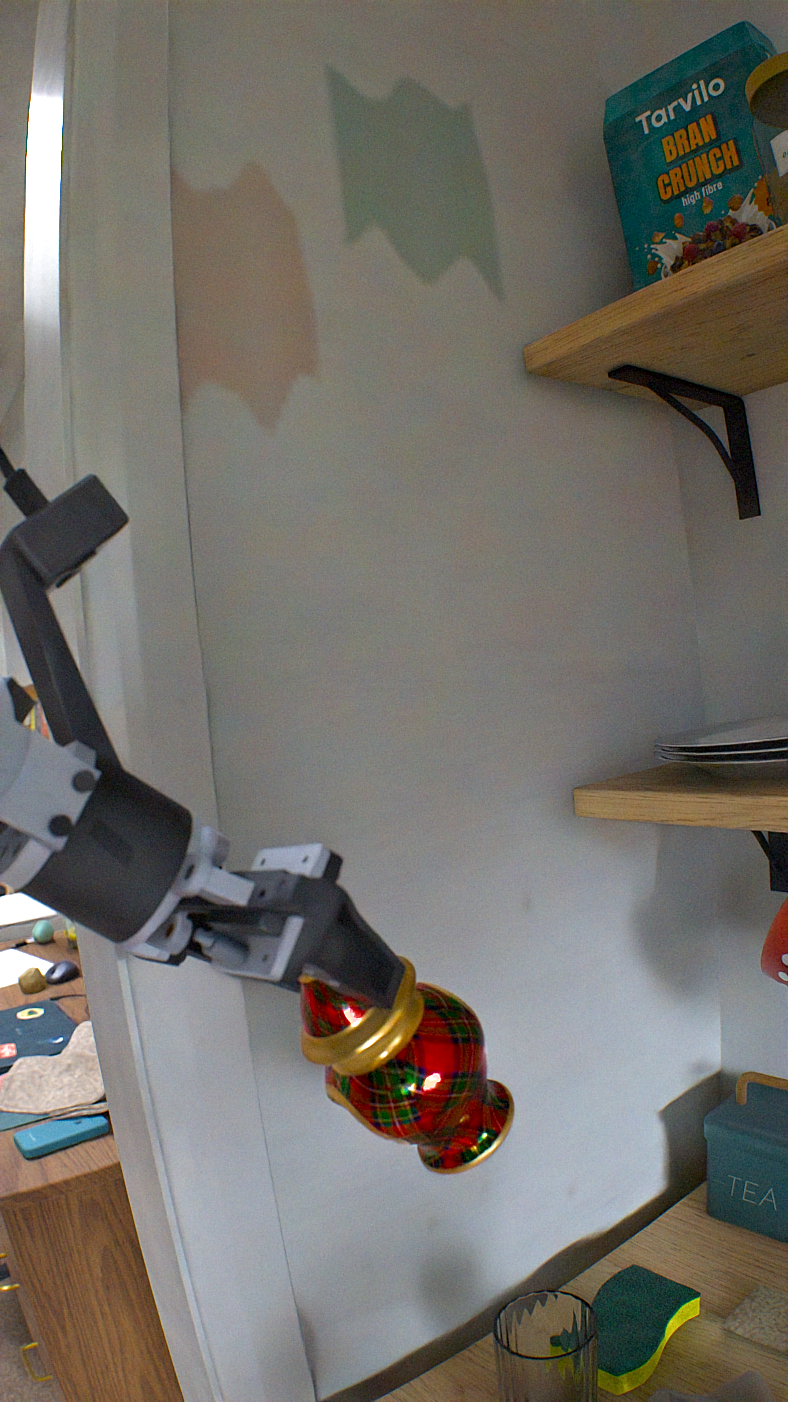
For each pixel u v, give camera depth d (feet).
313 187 1.761
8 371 10.138
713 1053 2.503
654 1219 2.329
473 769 1.954
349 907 0.915
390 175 1.893
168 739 1.477
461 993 1.908
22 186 6.281
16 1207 3.153
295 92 1.740
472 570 1.978
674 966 2.382
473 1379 1.632
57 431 1.463
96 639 1.432
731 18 2.011
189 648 1.507
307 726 1.706
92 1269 3.357
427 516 1.907
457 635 1.943
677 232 1.976
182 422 1.570
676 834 2.399
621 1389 1.504
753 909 2.404
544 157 2.234
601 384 2.096
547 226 2.215
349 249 1.813
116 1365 3.354
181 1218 1.454
